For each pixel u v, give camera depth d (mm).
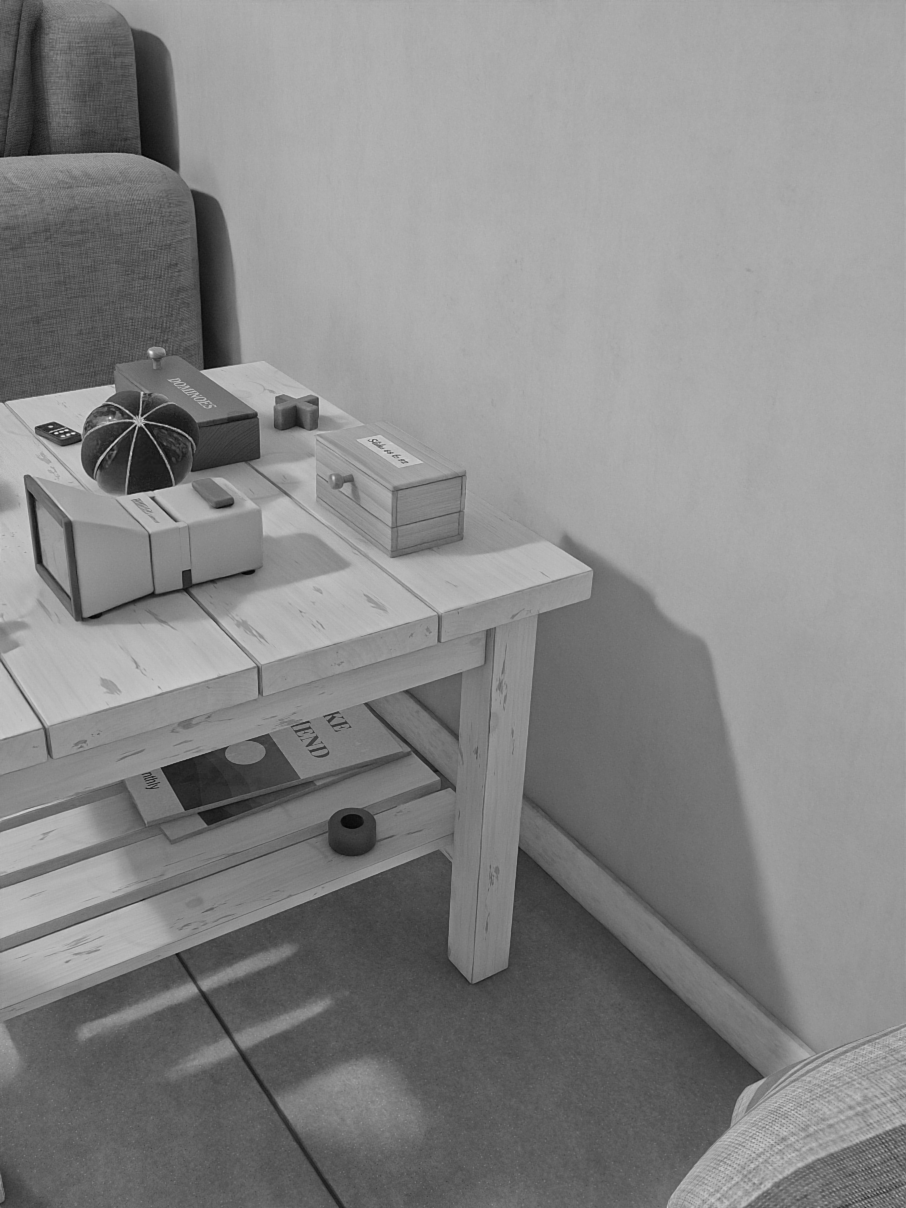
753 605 1036
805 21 858
